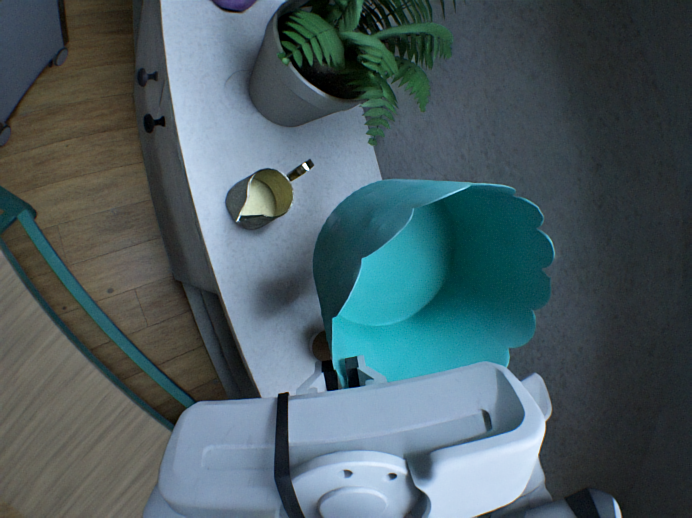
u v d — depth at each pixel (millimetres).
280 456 106
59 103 666
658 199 251
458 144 452
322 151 486
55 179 679
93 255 763
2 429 236
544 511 230
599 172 304
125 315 818
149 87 472
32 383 295
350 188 521
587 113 292
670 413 253
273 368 409
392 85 508
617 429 335
